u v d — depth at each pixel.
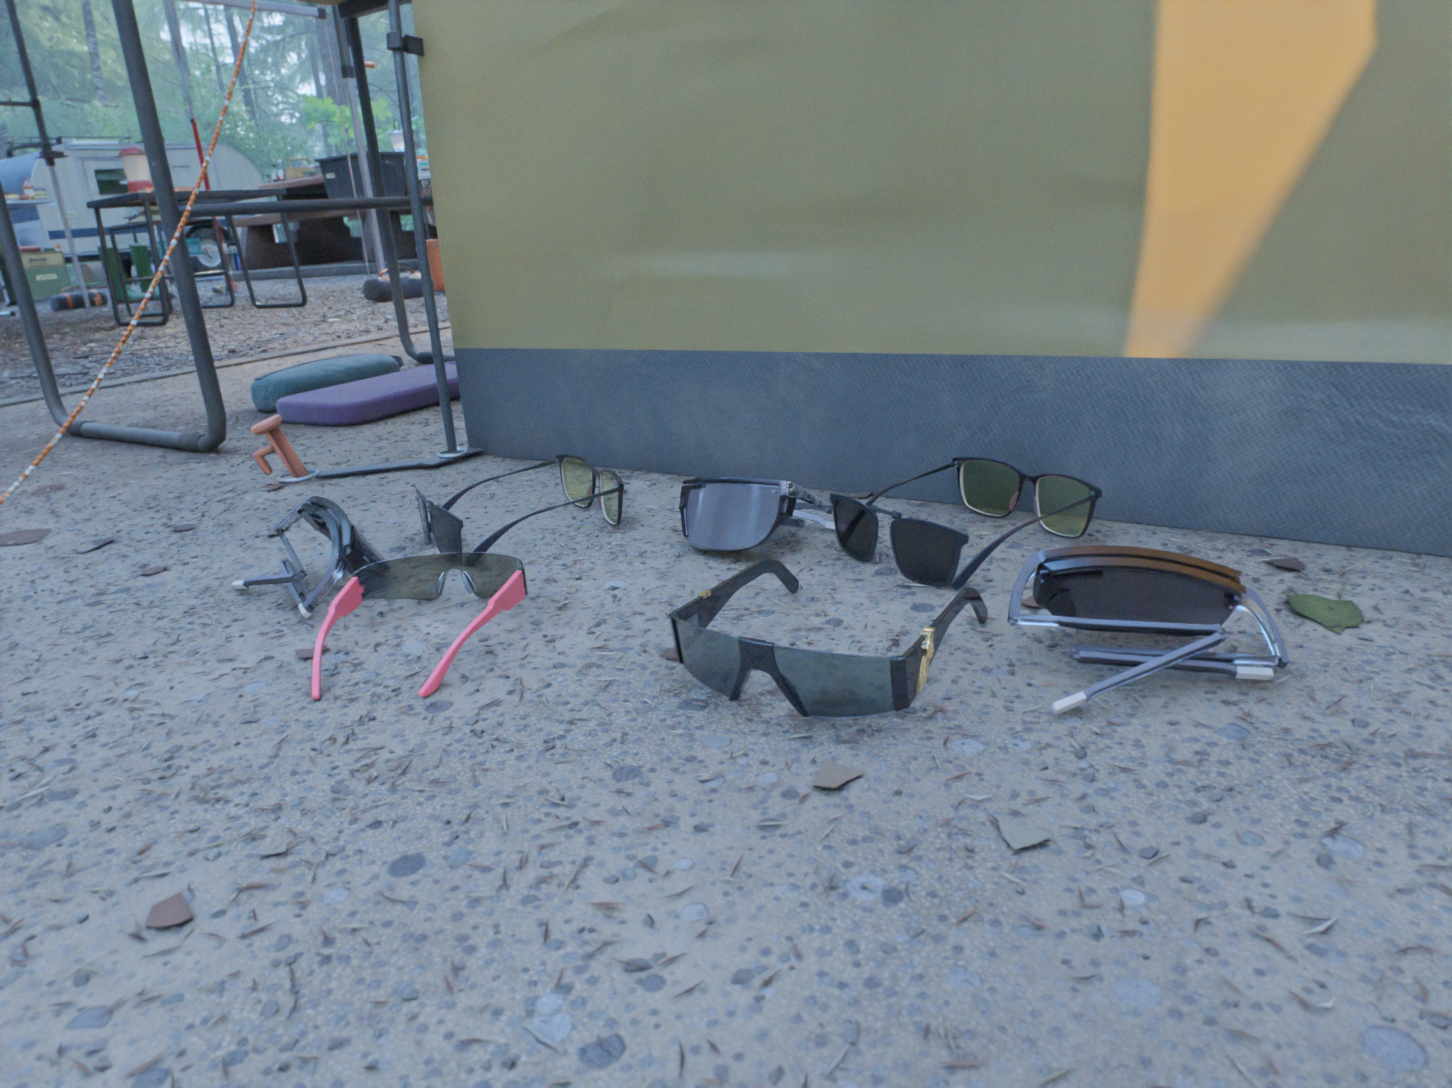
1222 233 0.677
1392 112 0.603
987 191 0.759
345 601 0.630
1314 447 0.664
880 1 0.765
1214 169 0.670
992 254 0.765
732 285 0.896
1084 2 0.683
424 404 1.457
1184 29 0.653
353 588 0.645
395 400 1.409
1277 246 0.659
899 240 0.804
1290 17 0.618
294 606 0.690
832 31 0.792
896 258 0.808
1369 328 0.638
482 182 1.017
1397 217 0.618
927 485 0.826
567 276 0.993
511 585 0.625
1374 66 0.601
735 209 0.878
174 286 9.523
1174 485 0.718
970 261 0.775
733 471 0.935
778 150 0.842
